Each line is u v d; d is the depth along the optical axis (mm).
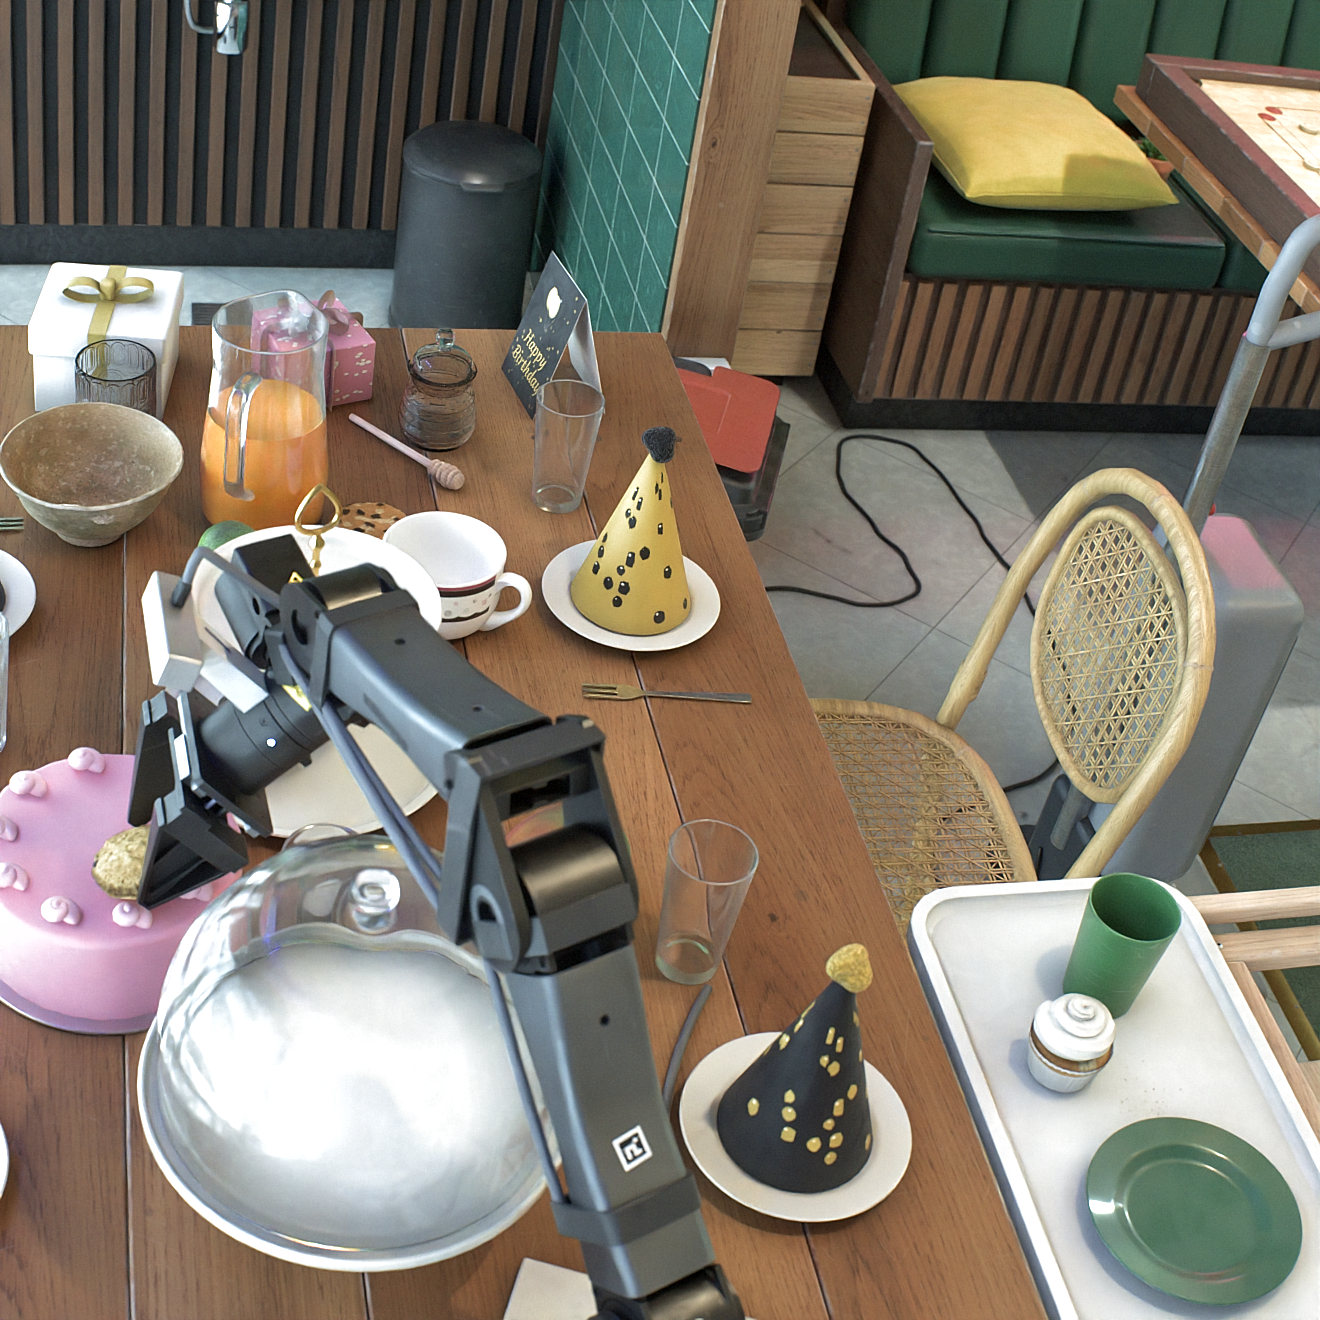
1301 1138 1386
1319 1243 1319
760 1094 1293
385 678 1125
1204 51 3642
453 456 1984
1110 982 1449
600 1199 1046
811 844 1589
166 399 1999
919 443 3536
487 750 1033
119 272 2008
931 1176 1328
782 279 3488
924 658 3028
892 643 3049
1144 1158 1359
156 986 1350
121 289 1982
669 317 2845
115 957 1317
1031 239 3284
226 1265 1210
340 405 2036
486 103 3636
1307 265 2584
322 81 3570
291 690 1264
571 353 2139
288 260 3782
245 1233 1123
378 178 3709
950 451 3527
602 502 1948
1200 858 2722
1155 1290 1278
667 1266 1048
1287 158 2795
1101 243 3310
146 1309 1175
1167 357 3498
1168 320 3454
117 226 3677
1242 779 2873
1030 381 3497
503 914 1030
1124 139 3354
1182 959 1541
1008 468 3504
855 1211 1276
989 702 2958
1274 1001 2507
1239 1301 1253
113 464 1847
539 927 1025
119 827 1399
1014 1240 1289
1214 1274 1283
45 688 1634
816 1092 1266
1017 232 3274
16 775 1411
